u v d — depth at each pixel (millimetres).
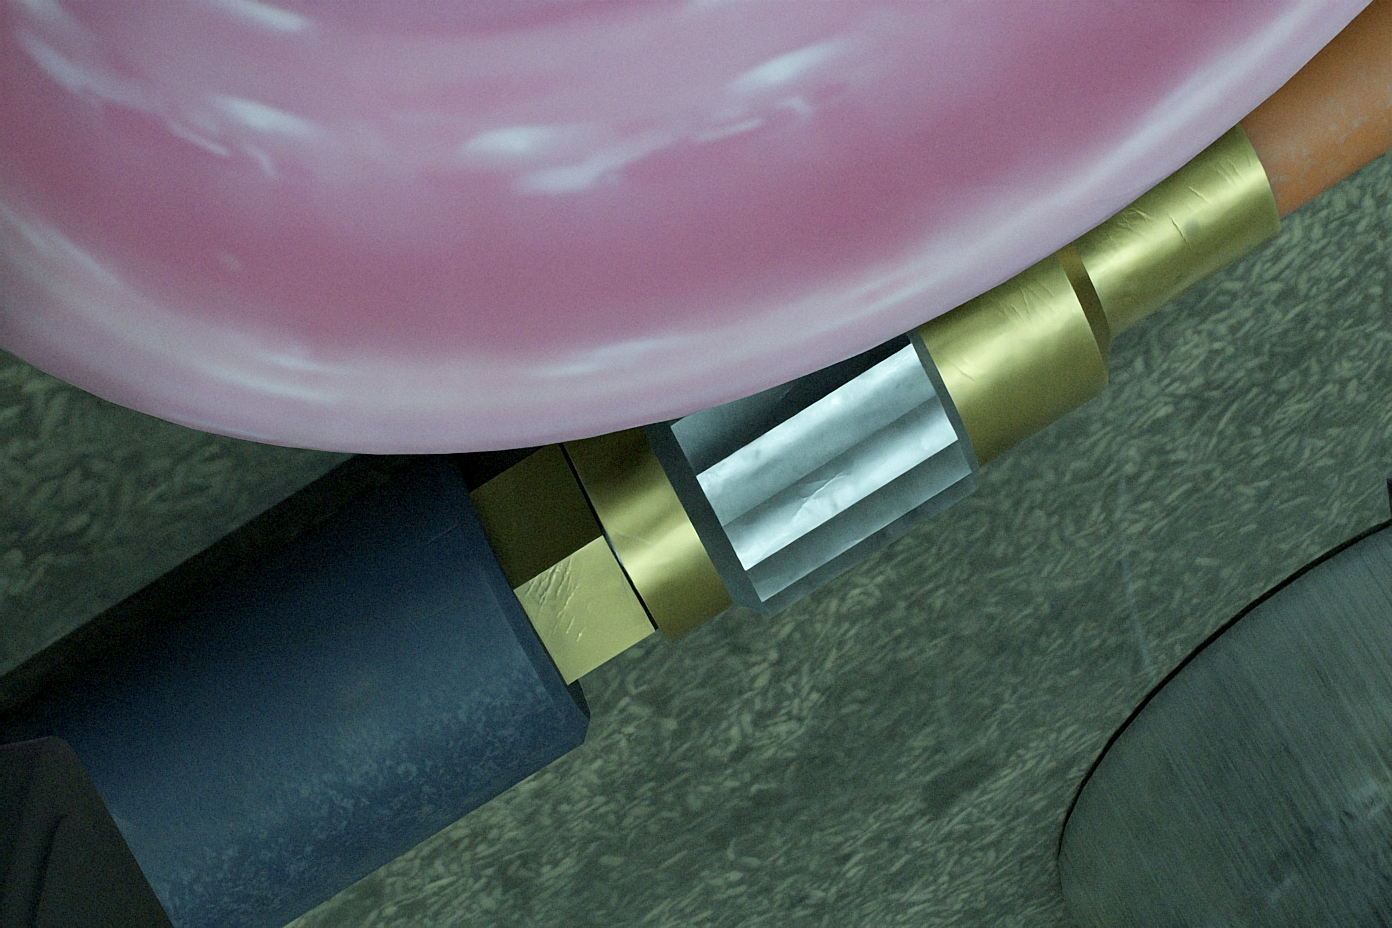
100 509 225
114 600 234
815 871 328
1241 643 327
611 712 282
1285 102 229
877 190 198
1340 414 305
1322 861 315
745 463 224
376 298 182
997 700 317
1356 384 302
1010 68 199
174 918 225
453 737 225
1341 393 302
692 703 288
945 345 225
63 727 227
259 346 173
